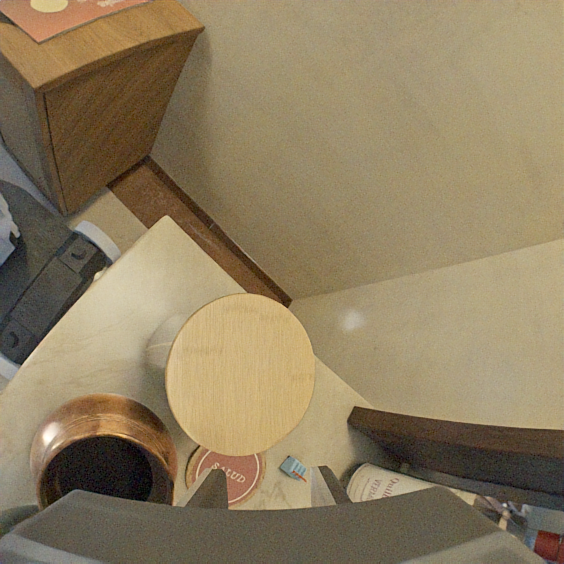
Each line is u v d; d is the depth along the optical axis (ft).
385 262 2.933
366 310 2.999
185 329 0.497
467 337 1.818
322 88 1.892
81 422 0.501
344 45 1.561
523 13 0.878
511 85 1.202
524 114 1.272
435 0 1.079
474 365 1.619
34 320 2.241
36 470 0.422
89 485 0.579
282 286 4.449
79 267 2.554
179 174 3.630
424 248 2.520
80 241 2.597
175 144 3.201
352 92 1.807
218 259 4.273
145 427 0.589
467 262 2.339
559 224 1.583
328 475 0.304
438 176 1.944
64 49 1.123
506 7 0.906
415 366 1.997
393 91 1.653
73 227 3.119
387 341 2.425
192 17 1.712
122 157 2.827
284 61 1.848
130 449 0.690
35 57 1.019
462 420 1.415
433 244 2.429
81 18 1.168
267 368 0.577
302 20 1.537
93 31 1.236
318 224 3.045
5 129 1.845
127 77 1.690
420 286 2.620
